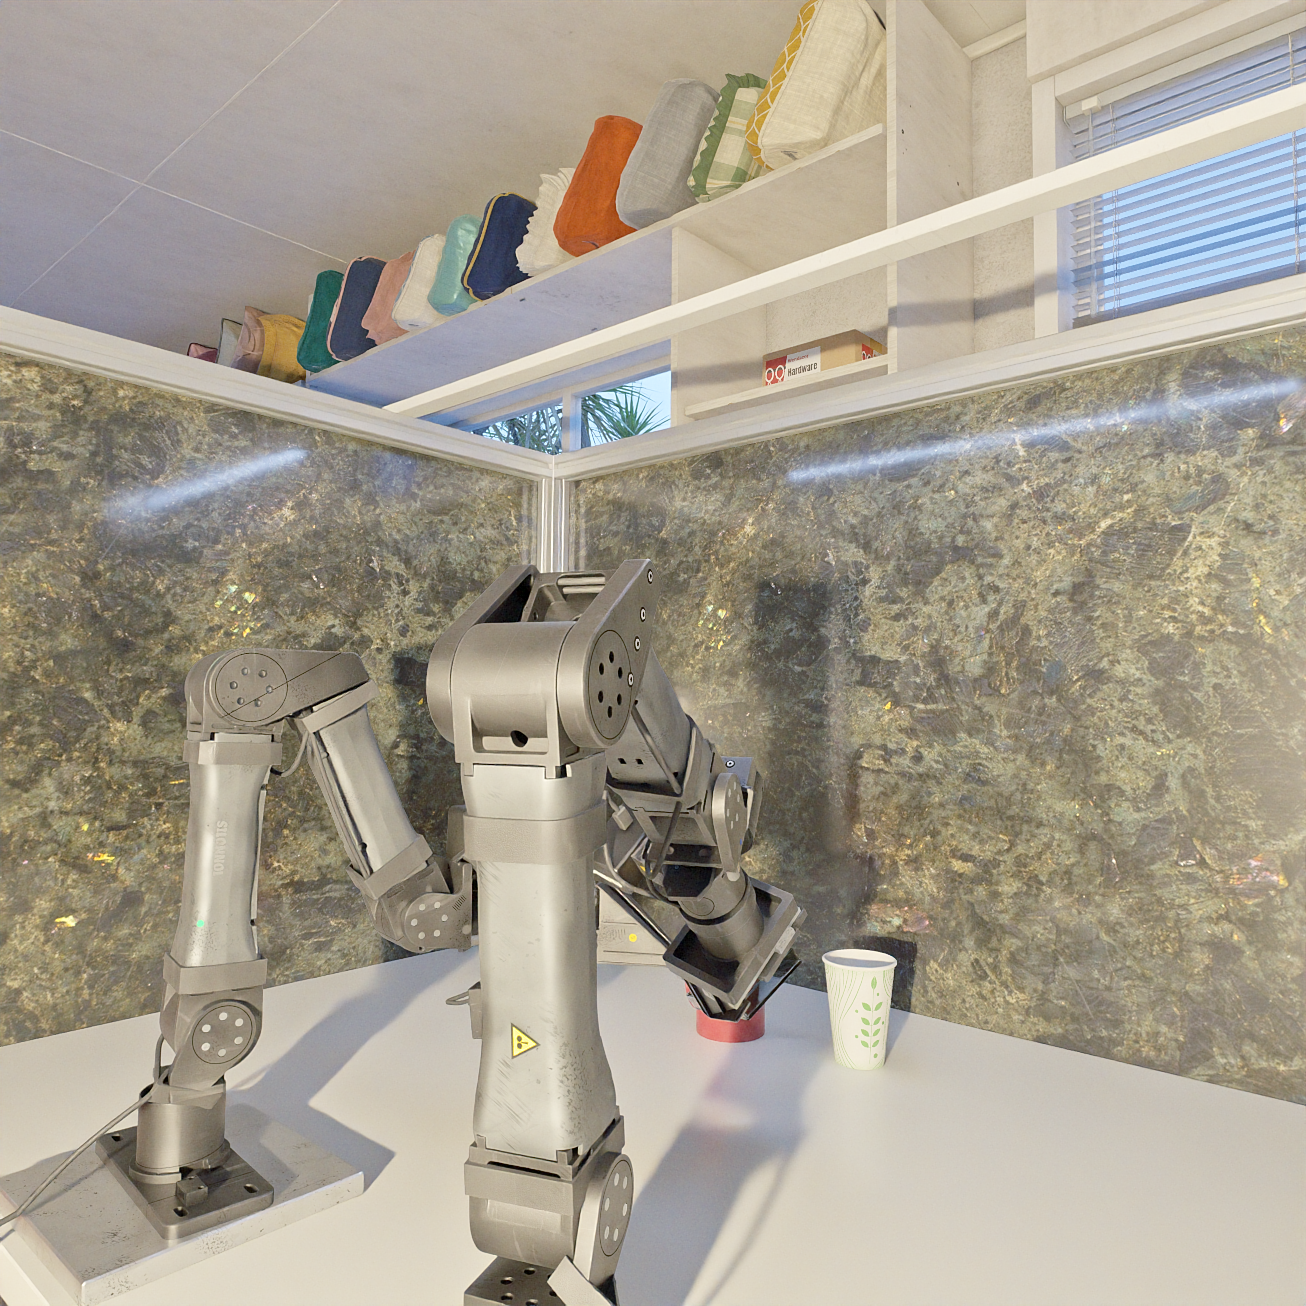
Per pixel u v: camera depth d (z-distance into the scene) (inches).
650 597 20.72
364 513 56.18
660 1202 29.33
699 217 77.81
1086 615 43.36
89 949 44.67
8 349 42.51
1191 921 39.96
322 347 113.20
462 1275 25.47
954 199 72.70
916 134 68.34
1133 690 41.90
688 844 28.23
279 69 79.36
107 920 45.27
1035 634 44.83
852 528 51.56
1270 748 38.43
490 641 18.53
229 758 29.42
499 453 62.35
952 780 47.13
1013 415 46.05
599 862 31.03
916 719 48.55
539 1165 18.33
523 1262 19.70
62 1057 40.75
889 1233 27.73
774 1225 28.10
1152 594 41.59
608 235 82.71
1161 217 64.83
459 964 55.99
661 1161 31.98
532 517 65.89
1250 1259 26.60
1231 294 38.79
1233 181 62.04
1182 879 40.26
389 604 57.24
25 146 90.77
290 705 30.22
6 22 74.19
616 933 34.65
